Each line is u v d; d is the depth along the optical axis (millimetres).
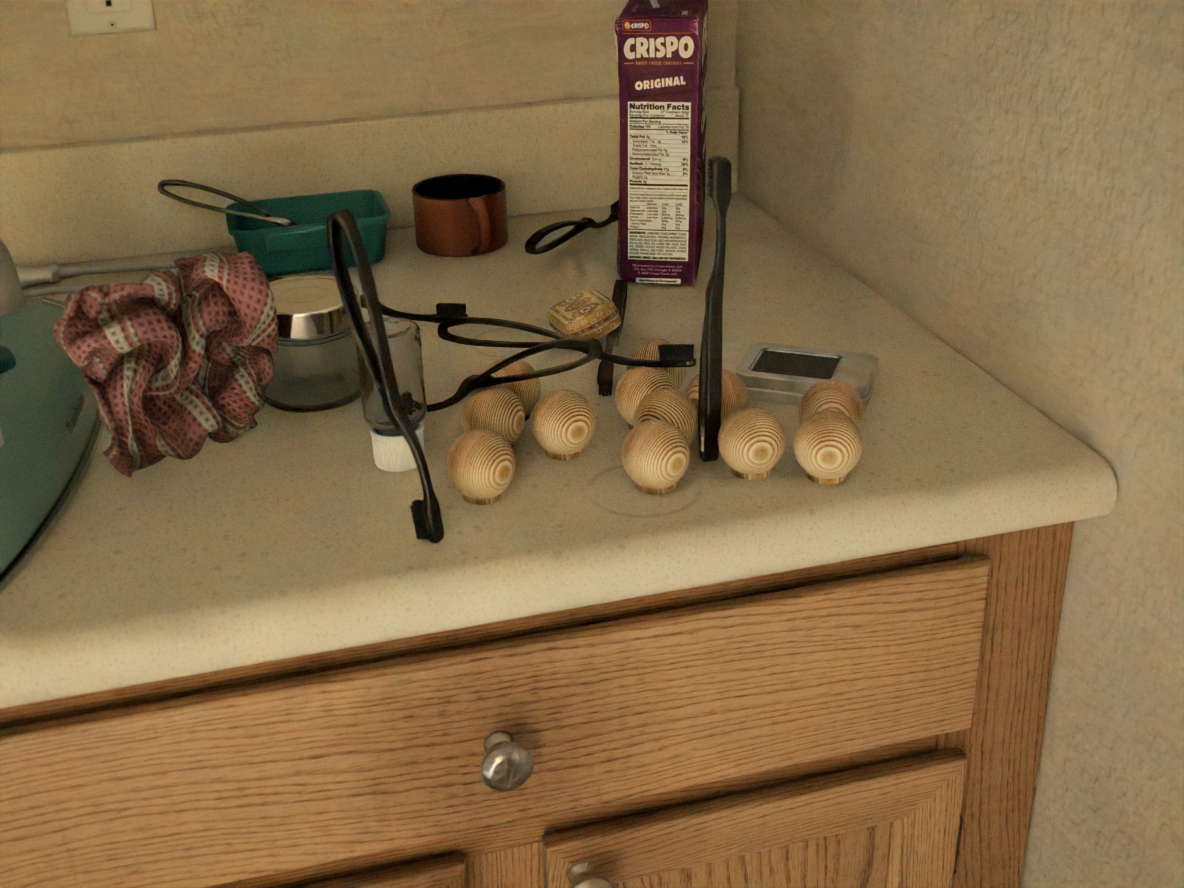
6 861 745
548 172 1301
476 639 792
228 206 1209
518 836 863
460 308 1062
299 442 886
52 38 1159
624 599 808
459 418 912
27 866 750
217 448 882
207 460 867
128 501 821
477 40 1254
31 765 725
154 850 768
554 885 859
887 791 902
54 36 1159
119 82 1188
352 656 775
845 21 1092
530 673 786
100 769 737
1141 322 788
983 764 946
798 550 783
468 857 859
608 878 869
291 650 723
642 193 1095
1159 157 753
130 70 1186
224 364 872
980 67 913
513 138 1278
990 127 911
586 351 893
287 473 848
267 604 719
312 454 870
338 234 702
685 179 1086
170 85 1200
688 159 1078
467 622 747
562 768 821
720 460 848
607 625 793
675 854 875
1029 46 856
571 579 752
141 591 731
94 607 718
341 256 709
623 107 1067
